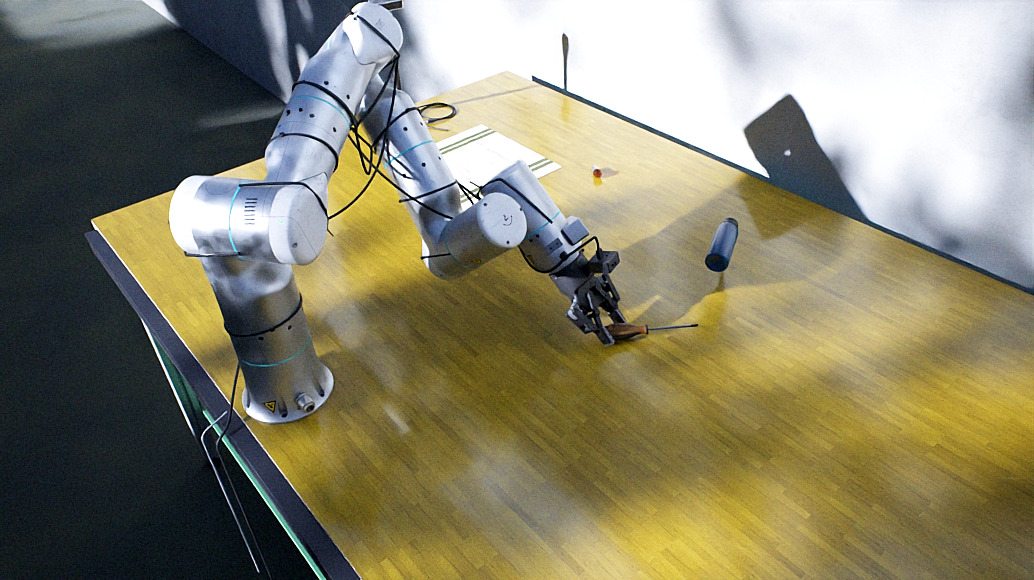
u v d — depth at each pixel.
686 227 1.739
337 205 1.884
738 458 1.221
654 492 1.177
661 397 1.331
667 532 1.121
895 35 1.546
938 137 1.562
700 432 1.266
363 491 1.203
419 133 1.373
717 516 1.139
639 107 2.205
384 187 1.943
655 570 1.074
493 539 1.125
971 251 1.605
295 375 1.297
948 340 1.411
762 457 1.220
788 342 1.426
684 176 1.917
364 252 1.720
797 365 1.378
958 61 1.473
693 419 1.289
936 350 1.392
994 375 1.338
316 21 3.735
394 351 1.456
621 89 2.233
